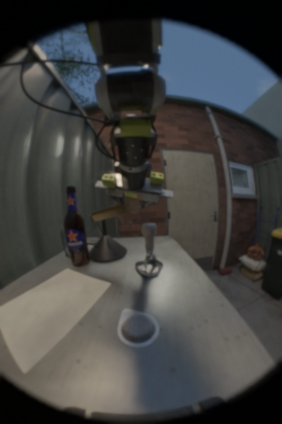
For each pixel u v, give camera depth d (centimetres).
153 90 5.7
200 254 144.1
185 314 10.5
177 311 11.4
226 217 133.1
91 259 29.7
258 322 30.8
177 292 15.4
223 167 122.8
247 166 119.4
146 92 6.0
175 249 34.4
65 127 38.4
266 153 100.2
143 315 10.9
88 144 63.9
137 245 41.8
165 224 142.8
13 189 18.4
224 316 7.8
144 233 22.1
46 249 31.5
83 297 14.9
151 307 13.0
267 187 88.4
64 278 19.8
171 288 16.7
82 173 63.6
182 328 8.4
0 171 13.1
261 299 51.7
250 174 120.9
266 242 95.8
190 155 126.1
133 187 21.8
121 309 12.9
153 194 23.6
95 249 31.4
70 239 24.0
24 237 22.6
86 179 65.7
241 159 115.3
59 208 40.7
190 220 138.9
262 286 63.4
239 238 134.8
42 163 28.5
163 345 6.6
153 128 13.2
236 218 131.3
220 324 7.0
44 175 30.6
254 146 104.4
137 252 35.0
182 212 138.5
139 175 18.7
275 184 70.6
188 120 116.3
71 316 10.4
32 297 11.7
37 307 10.0
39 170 27.7
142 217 144.0
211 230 137.9
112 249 31.4
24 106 11.5
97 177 84.6
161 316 11.0
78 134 49.1
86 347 6.2
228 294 86.4
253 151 107.2
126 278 21.2
